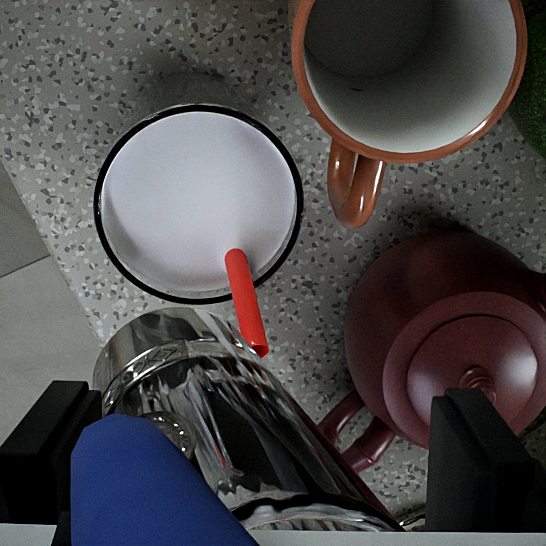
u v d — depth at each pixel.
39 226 0.483
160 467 0.060
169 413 0.176
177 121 0.377
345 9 0.456
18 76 0.458
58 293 1.463
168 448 0.070
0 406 1.514
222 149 0.382
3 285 1.451
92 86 0.463
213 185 0.387
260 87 0.470
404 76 0.456
